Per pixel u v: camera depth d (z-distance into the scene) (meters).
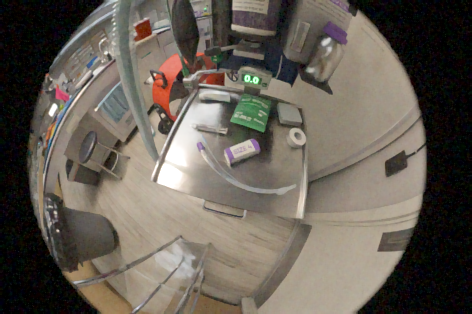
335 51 0.079
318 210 0.695
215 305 0.529
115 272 0.169
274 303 0.422
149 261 0.784
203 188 0.284
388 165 0.200
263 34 0.135
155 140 1.229
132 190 1.032
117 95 0.736
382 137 0.232
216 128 0.319
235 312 0.474
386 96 0.114
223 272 0.798
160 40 0.772
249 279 0.765
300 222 0.933
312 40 0.107
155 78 0.638
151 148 0.232
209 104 0.372
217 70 0.348
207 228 0.947
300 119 0.333
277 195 0.279
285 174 0.297
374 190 0.275
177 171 0.297
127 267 0.240
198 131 0.336
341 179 0.588
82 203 0.888
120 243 0.808
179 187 0.283
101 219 0.718
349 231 0.369
